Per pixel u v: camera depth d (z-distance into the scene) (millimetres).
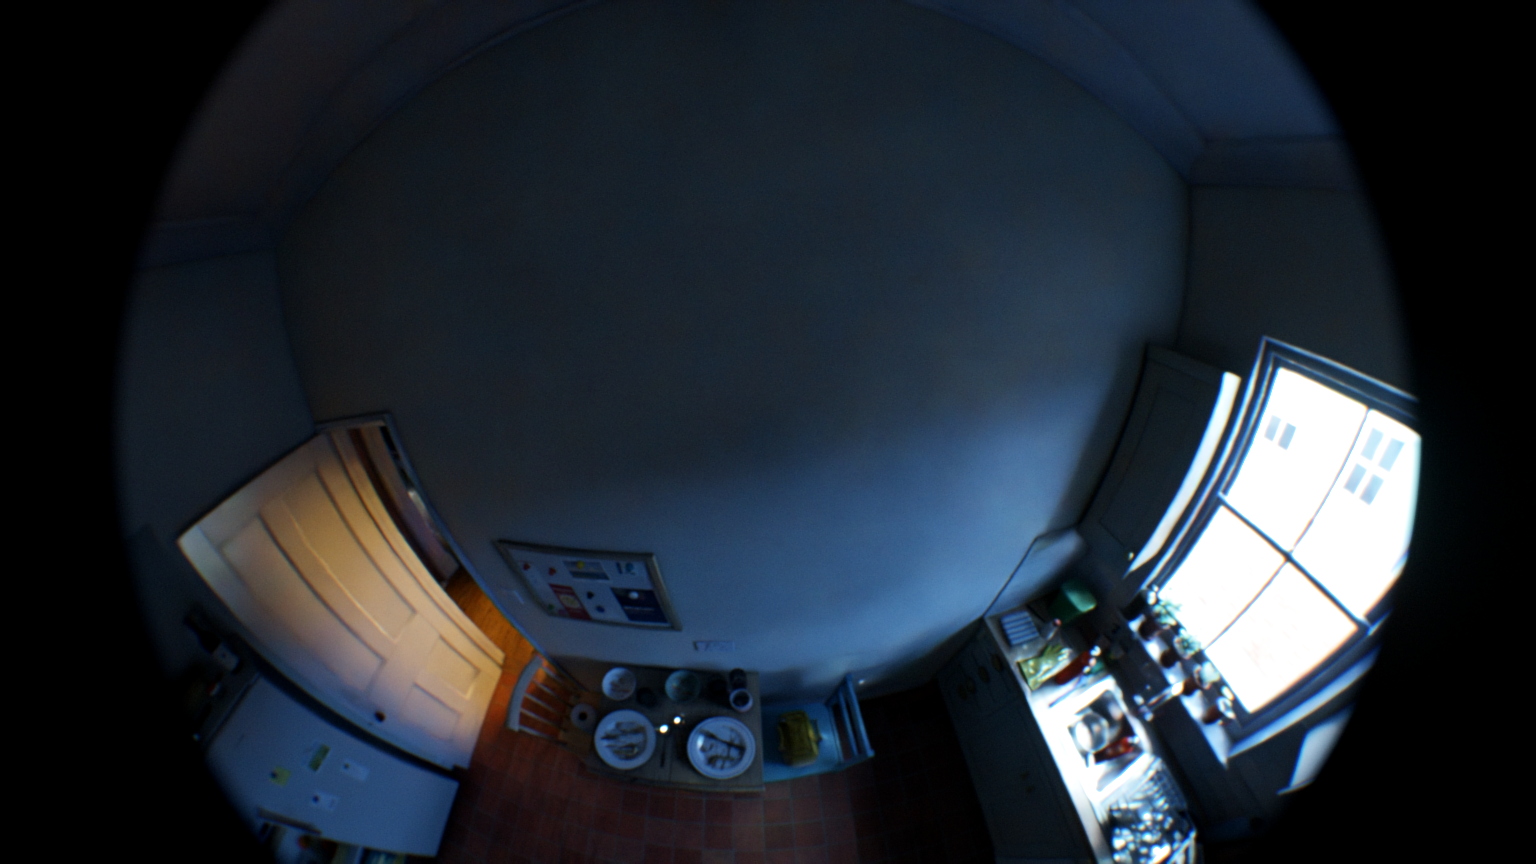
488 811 491
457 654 1086
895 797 854
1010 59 259
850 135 390
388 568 813
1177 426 453
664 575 816
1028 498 768
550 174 386
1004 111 331
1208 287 338
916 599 944
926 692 1422
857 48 301
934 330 546
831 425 627
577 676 1264
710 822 797
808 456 657
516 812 566
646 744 782
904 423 632
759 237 470
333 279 344
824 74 333
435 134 277
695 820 800
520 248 440
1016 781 527
